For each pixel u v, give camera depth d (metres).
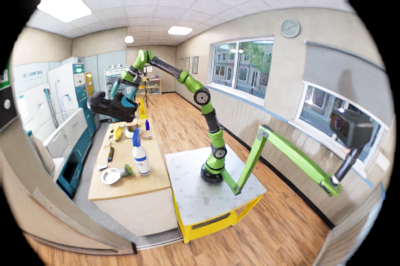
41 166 0.162
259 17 1.232
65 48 1.224
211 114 0.521
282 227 0.874
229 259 0.669
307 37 0.742
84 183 1.189
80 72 1.525
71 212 0.242
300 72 1.048
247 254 0.688
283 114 1.459
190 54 3.952
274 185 1.473
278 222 0.949
